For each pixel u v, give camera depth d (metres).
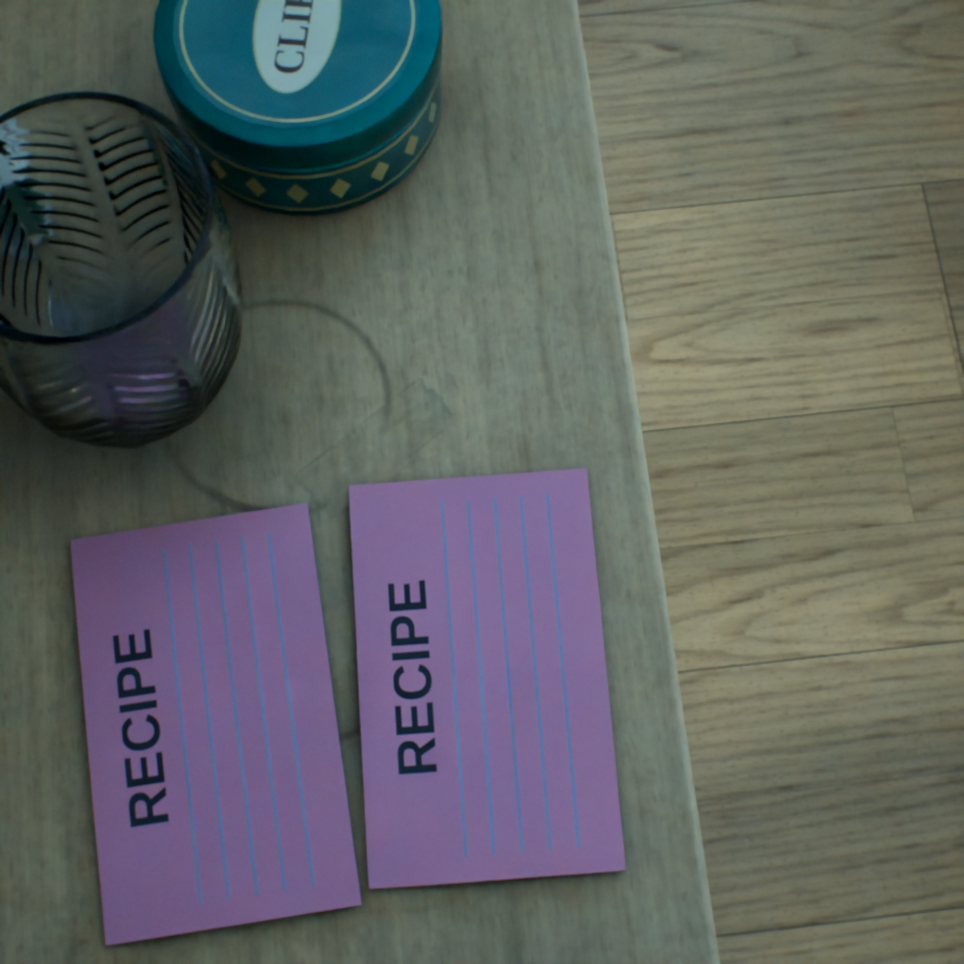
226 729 0.585
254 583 0.602
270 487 0.617
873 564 1.450
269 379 0.631
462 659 0.592
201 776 0.580
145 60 0.677
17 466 0.621
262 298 0.642
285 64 0.621
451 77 0.673
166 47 0.624
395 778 0.579
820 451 1.485
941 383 1.504
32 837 0.576
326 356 0.633
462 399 0.627
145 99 0.671
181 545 0.607
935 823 1.377
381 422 0.624
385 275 0.644
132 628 0.597
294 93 0.616
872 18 1.631
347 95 0.616
